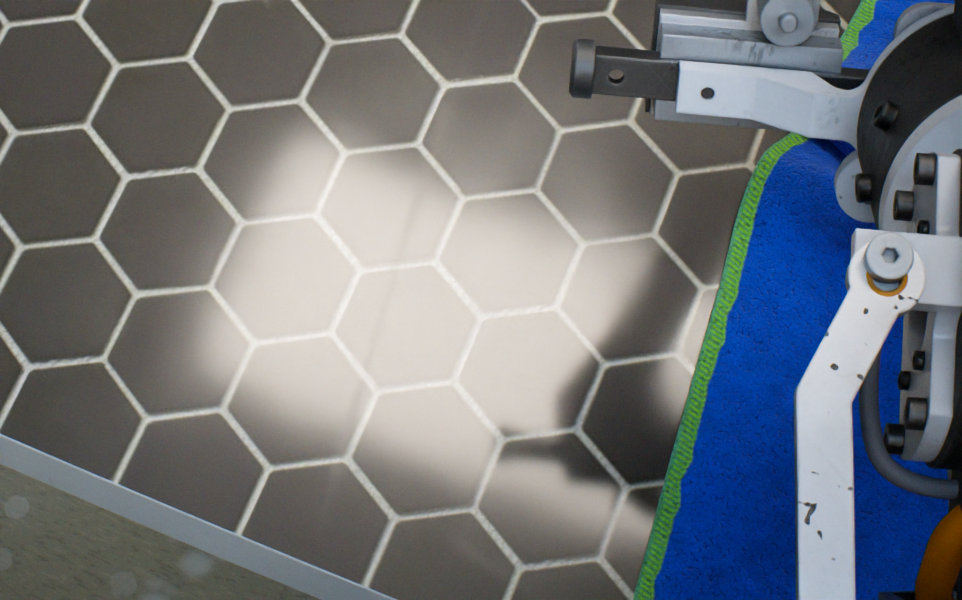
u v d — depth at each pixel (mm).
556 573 553
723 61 471
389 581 553
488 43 629
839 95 453
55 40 632
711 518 556
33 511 1401
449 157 611
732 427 568
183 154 614
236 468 569
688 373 578
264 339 586
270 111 620
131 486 567
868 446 364
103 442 573
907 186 404
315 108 620
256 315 590
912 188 387
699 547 553
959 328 349
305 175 610
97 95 623
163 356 584
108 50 630
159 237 601
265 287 593
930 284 348
